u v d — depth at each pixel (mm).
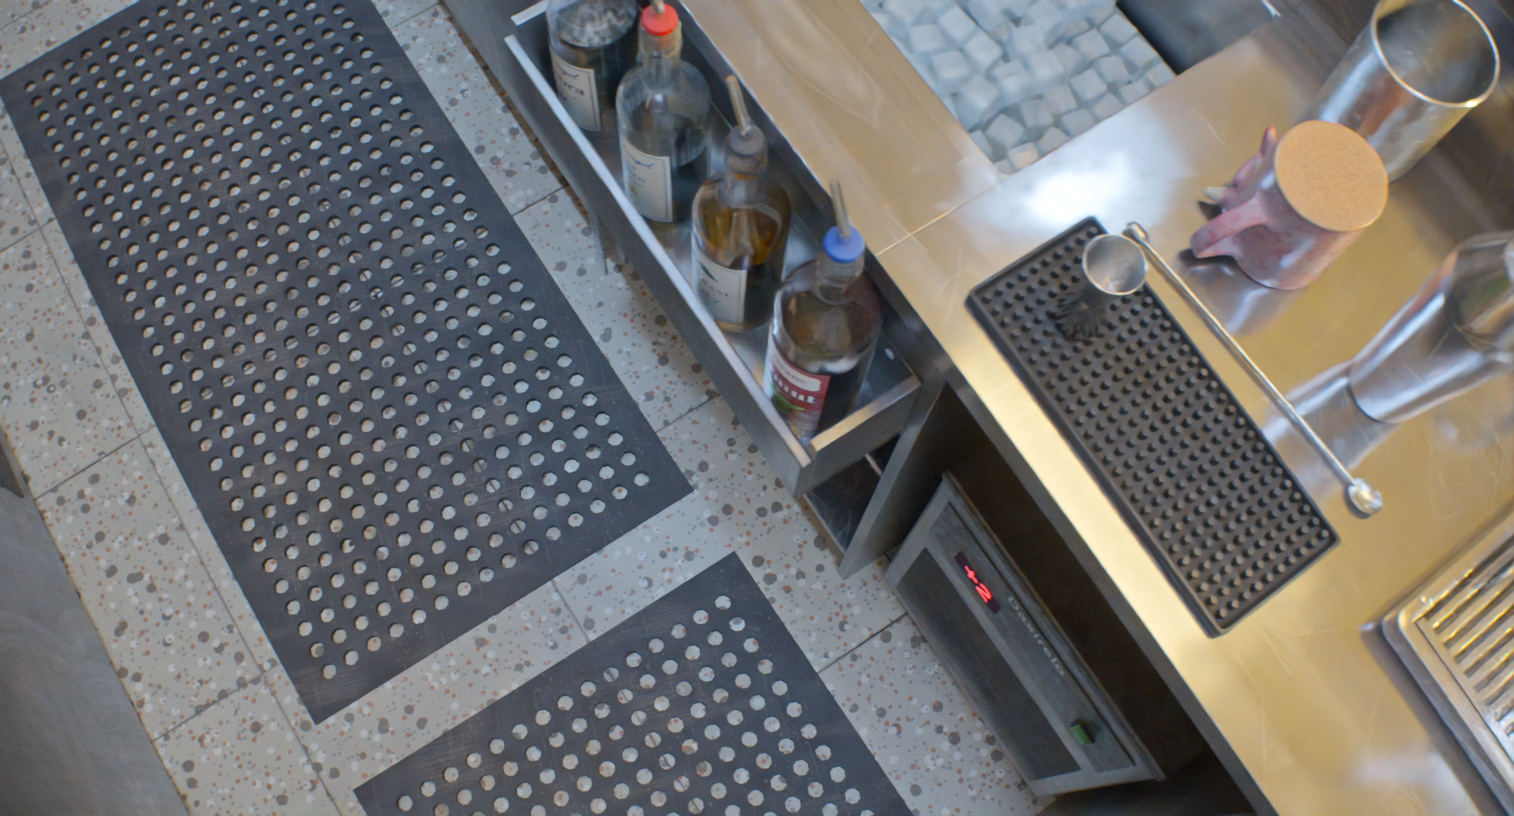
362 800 1675
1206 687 868
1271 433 927
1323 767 852
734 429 1858
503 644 1751
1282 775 850
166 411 1826
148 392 1837
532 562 1777
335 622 1740
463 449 1834
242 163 1964
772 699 1731
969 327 944
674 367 1883
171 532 1780
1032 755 1563
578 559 1789
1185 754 1200
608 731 1719
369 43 2025
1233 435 921
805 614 1779
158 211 1924
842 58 1011
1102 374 932
